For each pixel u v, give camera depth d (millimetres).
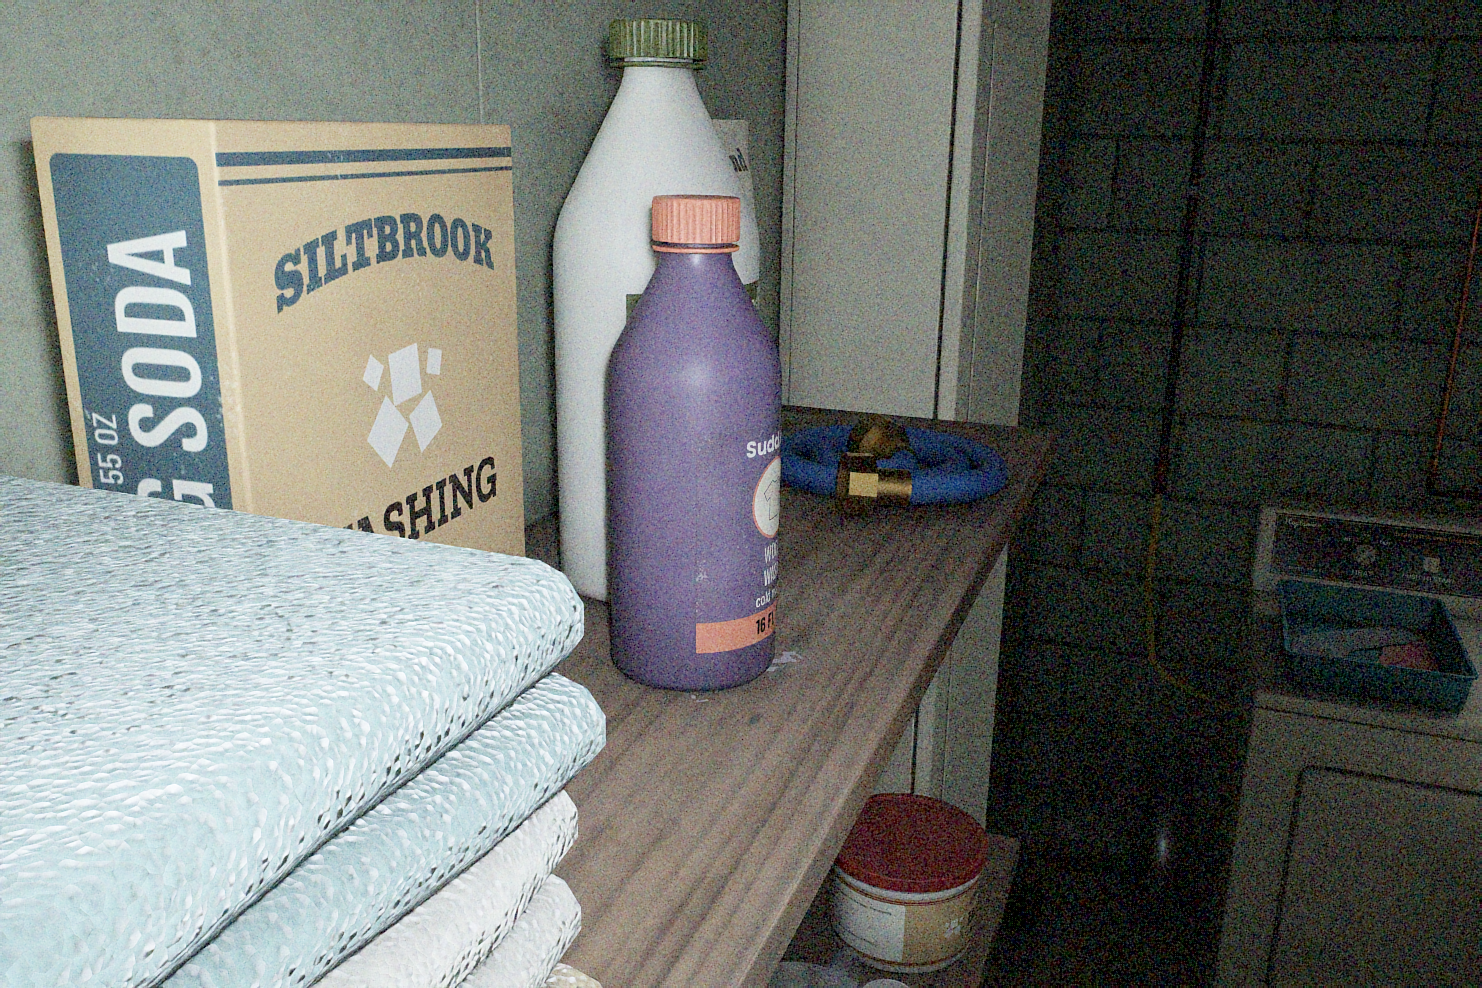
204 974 163
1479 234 2539
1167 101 2725
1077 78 2776
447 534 416
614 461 484
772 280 1051
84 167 307
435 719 197
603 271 537
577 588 587
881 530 700
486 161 416
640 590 486
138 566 234
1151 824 2827
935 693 1116
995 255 1130
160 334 314
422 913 210
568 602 237
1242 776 2241
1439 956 2156
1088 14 2735
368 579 229
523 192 660
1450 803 2084
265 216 314
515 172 650
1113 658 3090
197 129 295
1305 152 2658
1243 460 2864
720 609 483
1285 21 2608
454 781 210
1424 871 2128
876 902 858
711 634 485
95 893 139
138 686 182
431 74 572
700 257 464
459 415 416
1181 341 2797
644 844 390
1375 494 2784
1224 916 2289
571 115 698
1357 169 2632
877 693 498
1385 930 2178
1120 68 2741
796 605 588
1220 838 2658
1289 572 2629
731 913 357
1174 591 2996
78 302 319
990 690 1446
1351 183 2643
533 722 230
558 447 585
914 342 1038
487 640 212
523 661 221
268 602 217
